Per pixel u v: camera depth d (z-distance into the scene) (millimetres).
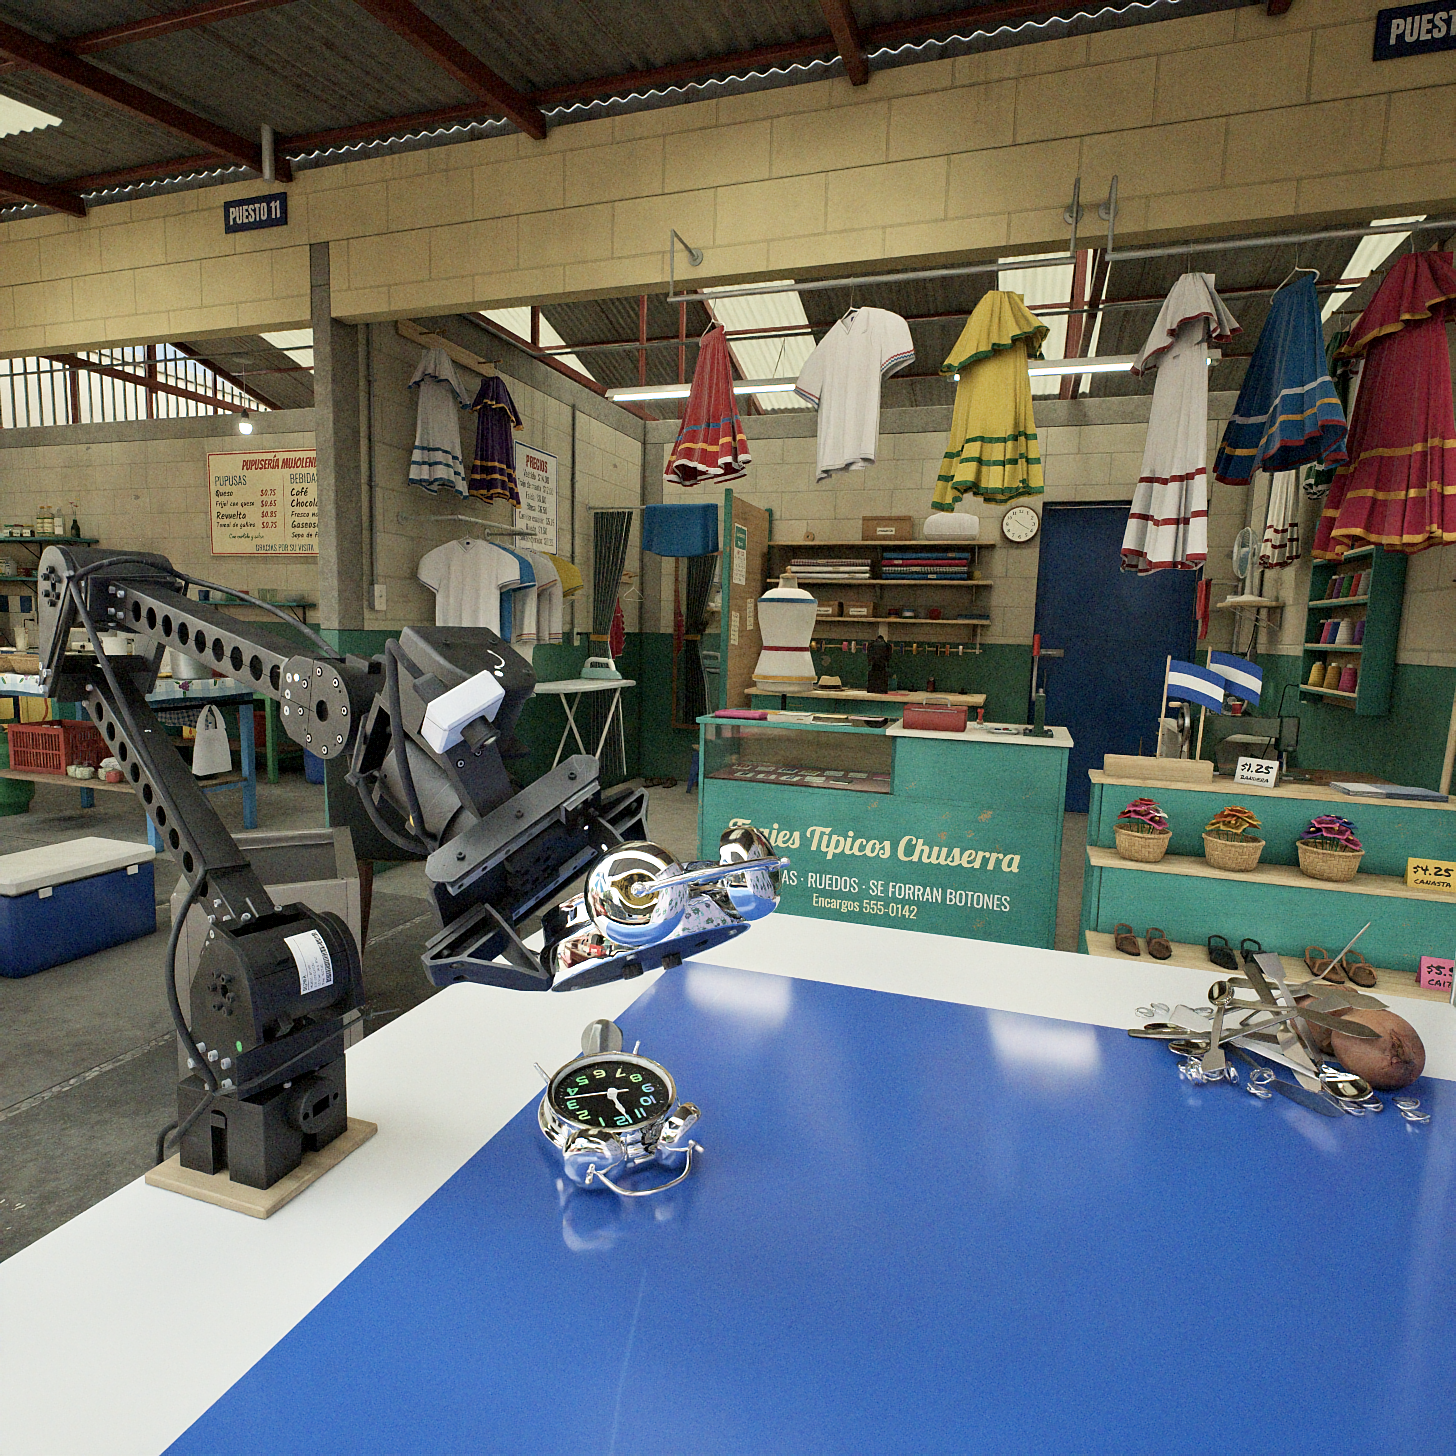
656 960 488
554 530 5419
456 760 451
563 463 5496
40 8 2610
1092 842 2722
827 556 6261
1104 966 1139
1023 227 2753
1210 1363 514
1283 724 2934
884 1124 754
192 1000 651
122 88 2925
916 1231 620
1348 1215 651
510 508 4967
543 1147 707
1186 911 2495
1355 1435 470
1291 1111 793
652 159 3113
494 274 3359
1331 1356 522
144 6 2606
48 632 752
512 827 457
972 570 5953
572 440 5584
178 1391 479
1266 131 2524
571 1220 621
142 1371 491
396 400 4025
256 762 7007
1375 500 2324
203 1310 536
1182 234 2665
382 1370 493
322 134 3402
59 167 3750
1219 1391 495
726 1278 570
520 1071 831
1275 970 942
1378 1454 459
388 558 4042
